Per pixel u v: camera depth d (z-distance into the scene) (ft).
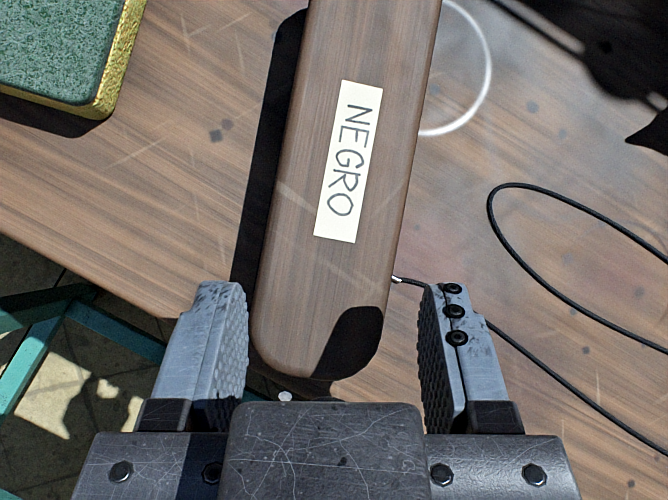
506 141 0.857
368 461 0.265
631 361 0.886
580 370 0.874
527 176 0.861
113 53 0.714
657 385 0.892
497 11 0.853
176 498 0.322
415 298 0.838
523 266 0.857
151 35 0.788
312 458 0.266
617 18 0.880
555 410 0.869
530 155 0.862
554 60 0.866
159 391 0.406
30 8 0.668
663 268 0.892
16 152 0.766
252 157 0.807
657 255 0.891
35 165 0.769
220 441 0.351
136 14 0.753
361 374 0.829
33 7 0.669
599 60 0.876
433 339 0.489
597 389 0.878
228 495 0.252
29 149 0.768
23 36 0.667
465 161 0.848
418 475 0.260
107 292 3.165
